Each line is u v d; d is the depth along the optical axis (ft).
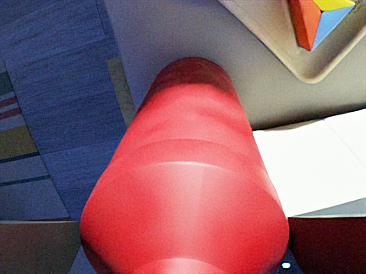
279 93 0.880
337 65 0.833
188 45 0.834
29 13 3.170
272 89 0.876
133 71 0.870
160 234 0.280
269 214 0.307
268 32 0.770
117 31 0.822
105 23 3.227
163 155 0.311
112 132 3.791
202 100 0.485
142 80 0.881
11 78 3.523
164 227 0.281
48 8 3.149
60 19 3.207
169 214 0.284
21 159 4.018
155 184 0.293
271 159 0.735
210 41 0.826
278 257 0.333
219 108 0.473
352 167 0.612
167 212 0.284
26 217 4.499
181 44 0.833
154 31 0.820
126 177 0.302
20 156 3.997
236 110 0.525
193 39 0.826
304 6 0.661
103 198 0.310
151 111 0.475
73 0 3.114
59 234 0.295
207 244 0.277
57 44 3.335
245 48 0.830
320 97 0.879
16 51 3.371
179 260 0.269
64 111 3.694
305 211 0.539
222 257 0.279
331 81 0.855
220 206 0.288
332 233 0.248
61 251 0.296
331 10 0.664
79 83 3.534
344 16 0.670
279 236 0.320
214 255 0.277
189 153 0.312
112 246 0.301
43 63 3.435
